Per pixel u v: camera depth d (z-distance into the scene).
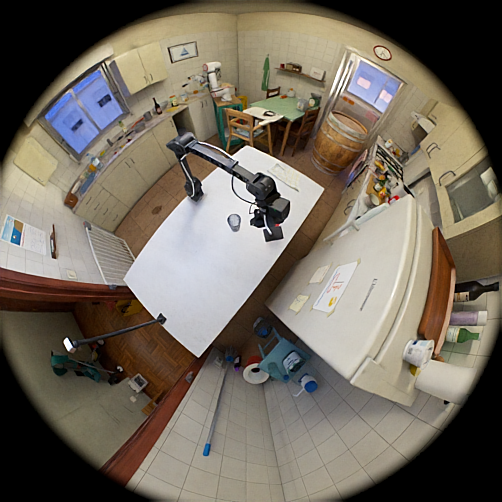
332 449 0.193
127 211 1.784
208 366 1.057
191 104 1.271
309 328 0.436
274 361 1.009
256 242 0.937
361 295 0.309
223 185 1.025
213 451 0.269
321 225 1.783
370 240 0.418
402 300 0.211
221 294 0.870
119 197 1.463
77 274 0.600
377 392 0.151
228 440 0.383
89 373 0.836
